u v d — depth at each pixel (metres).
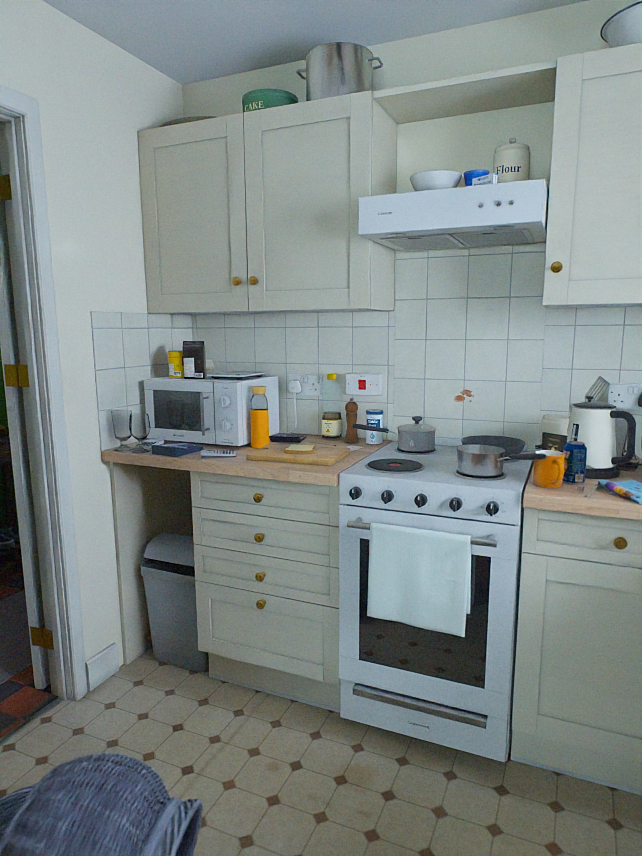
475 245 2.092
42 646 2.199
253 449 2.244
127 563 2.383
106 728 2.038
